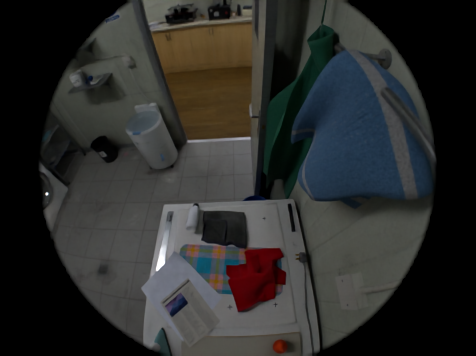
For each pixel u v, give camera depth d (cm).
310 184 37.6
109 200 182.5
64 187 185.4
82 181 199.9
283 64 98.5
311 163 36.1
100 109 179.5
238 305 61.7
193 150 220.6
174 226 82.0
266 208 85.1
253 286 61.9
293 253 72.5
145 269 140.6
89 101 169.8
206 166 204.2
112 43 127.2
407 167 19.4
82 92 160.0
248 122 247.9
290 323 57.1
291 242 75.3
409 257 23.7
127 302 124.3
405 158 19.4
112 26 115.6
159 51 323.8
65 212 174.3
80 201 182.7
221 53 335.0
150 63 145.7
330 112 31.0
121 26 117.4
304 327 56.0
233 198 177.8
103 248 151.2
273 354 50.0
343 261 46.2
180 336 54.6
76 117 184.3
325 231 58.0
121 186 193.0
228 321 58.7
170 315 60.0
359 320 34.9
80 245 152.2
